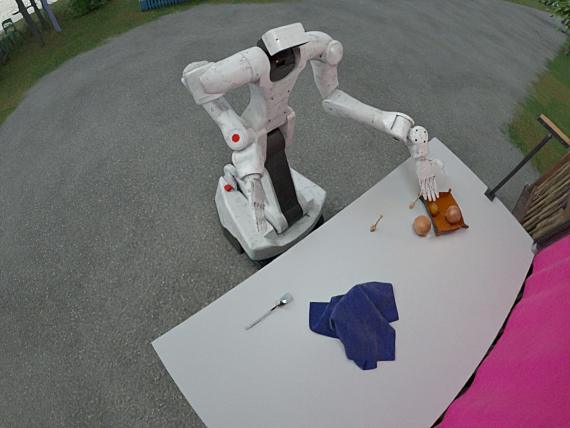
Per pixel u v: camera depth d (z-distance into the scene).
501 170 2.175
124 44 3.329
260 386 0.697
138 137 2.214
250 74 0.668
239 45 3.073
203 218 1.826
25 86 2.996
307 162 2.081
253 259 1.441
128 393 1.228
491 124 2.559
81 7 4.876
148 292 1.557
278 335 0.777
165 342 0.748
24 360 1.209
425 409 0.637
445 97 2.721
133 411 1.174
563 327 0.465
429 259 0.902
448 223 0.974
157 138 2.201
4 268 1.529
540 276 0.756
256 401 0.672
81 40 3.710
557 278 0.647
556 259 0.731
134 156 2.101
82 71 2.987
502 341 0.700
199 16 3.753
